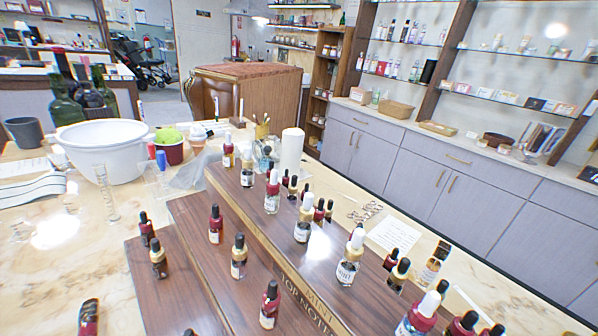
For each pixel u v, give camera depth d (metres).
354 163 2.491
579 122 1.376
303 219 0.341
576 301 1.428
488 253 1.746
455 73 1.994
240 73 1.643
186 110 4.189
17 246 0.485
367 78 2.627
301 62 3.357
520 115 1.746
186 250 0.448
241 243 0.340
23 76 1.627
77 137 0.688
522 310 0.502
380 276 0.415
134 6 6.312
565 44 1.511
